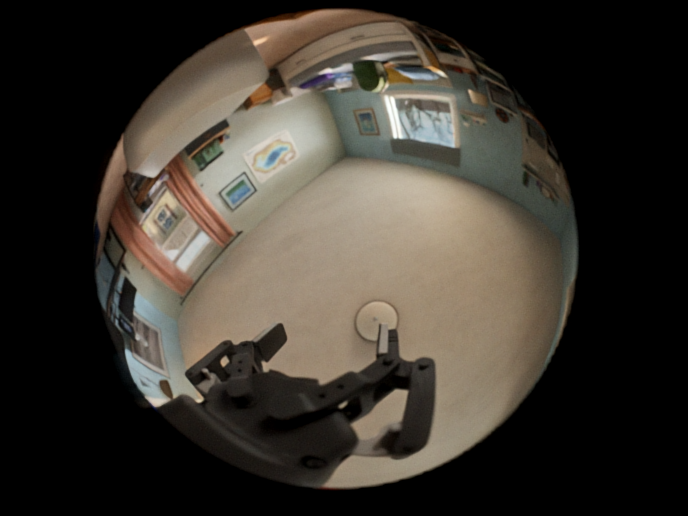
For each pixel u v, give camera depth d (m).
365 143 2.873
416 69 0.705
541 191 0.641
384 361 0.071
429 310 1.162
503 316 0.802
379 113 2.105
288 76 1.313
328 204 2.453
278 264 2.006
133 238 0.984
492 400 0.320
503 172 1.251
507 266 1.022
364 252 1.727
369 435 0.614
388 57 0.688
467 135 1.365
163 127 0.133
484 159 1.411
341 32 0.393
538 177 0.602
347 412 0.058
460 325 0.976
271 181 2.619
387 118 2.087
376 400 0.060
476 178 1.751
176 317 1.981
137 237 1.051
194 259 2.199
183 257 1.944
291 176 2.842
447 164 2.014
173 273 1.721
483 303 0.979
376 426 0.669
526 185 0.895
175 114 0.142
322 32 0.393
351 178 2.755
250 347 0.096
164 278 1.620
